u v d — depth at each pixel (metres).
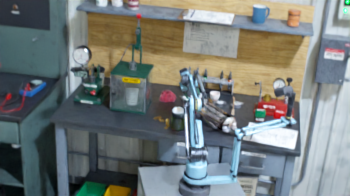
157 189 2.801
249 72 3.543
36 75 3.682
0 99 3.339
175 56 3.591
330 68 3.347
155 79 3.685
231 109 3.397
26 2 3.472
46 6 3.459
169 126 3.148
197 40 3.518
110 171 4.036
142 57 3.636
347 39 3.283
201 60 3.569
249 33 3.437
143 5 3.460
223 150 3.056
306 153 3.711
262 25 3.219
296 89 3.532
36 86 3.439
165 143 3.105
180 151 3.109
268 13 3.285
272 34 3.412
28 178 3.387
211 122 3.134
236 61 3.529
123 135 3.161
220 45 3.504
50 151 3.705
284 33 3.395
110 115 3.230
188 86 3.100
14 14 3.522
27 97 3.386
